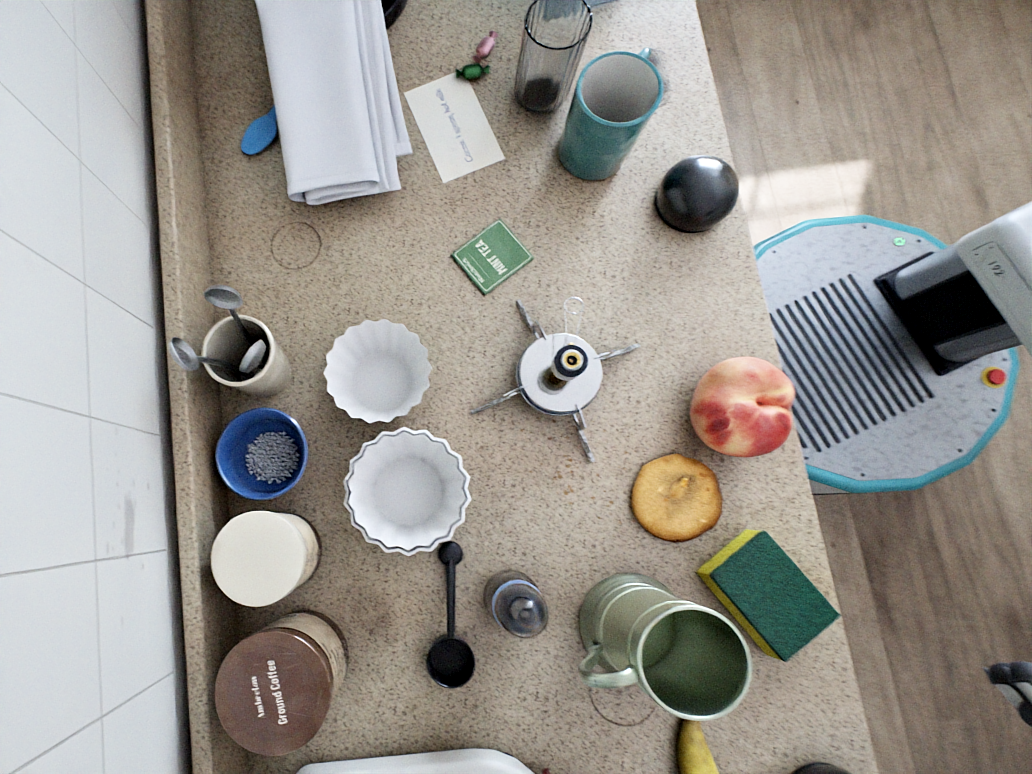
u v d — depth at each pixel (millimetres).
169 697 479
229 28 688
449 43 661
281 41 577
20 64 392
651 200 614
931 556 1371
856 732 523
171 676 487
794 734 527
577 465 579
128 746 412
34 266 378
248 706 458
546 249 615
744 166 1551
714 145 617
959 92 1534
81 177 450
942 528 1378
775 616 513
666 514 552
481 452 589
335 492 594
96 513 410
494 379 599
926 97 1539
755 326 585
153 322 552
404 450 553
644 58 535
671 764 532
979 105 1524
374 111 591
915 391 1178
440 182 637
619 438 579
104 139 495
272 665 461
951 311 1105
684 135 622
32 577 338
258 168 657
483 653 559
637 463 574
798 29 1598
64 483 379
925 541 1377
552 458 582
